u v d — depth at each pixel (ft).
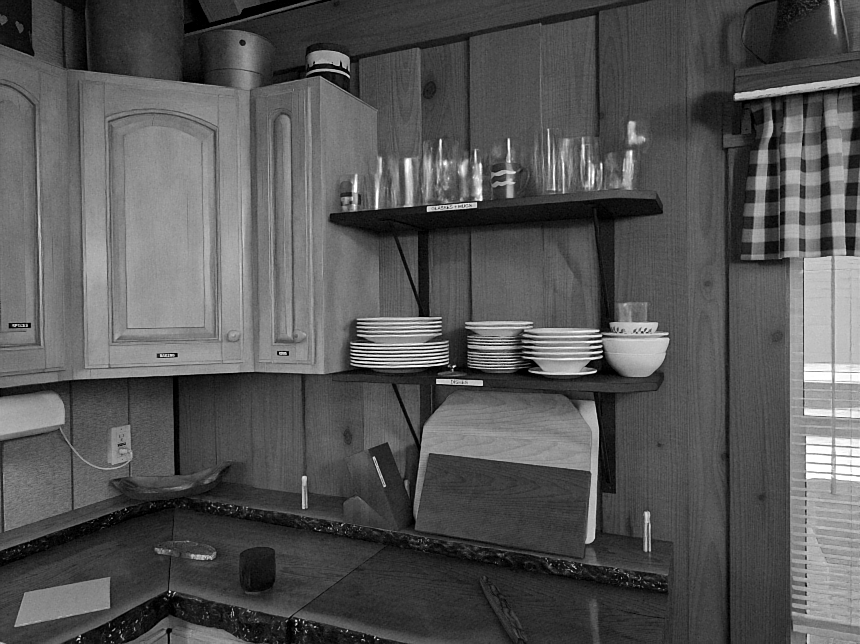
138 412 6.878
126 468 6.733
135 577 4.881
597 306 5.420
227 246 5.449
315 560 5.174
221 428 7.138
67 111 5.062
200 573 4.942
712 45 5.016
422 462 5.717
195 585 4.725
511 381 4.744
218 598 4.506
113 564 5.139
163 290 5.274
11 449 5.631
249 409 6.971
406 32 5.930
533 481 5.186
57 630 4.076
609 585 4.645
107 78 5.162
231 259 5.462
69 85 5.064
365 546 5.469
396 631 4.014
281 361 5.423
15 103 4.633
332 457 6.541
